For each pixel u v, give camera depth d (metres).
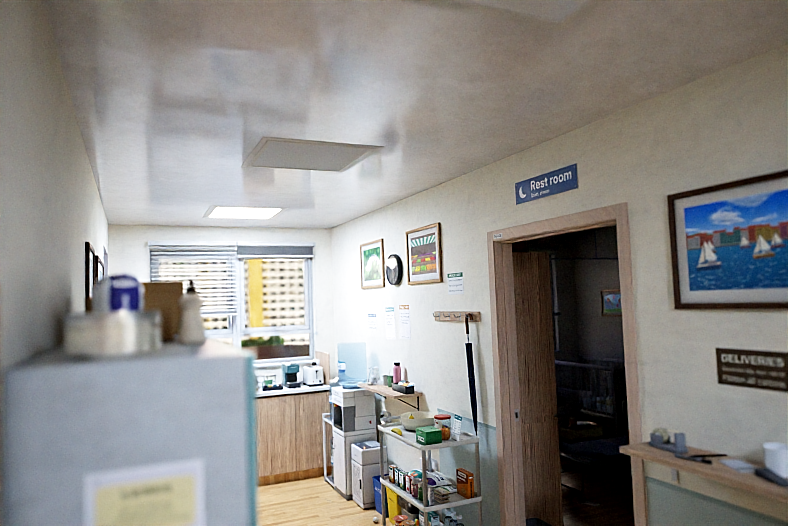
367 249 5.571
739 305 2.148
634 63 2.134
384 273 5.216
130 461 1.113
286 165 3.497
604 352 7.511
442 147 3.227
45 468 1.056
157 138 2.861
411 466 4.742
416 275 4.614
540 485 3.954
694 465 2.105
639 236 2.594
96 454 1.091
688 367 2.369
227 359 1.200
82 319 1.198
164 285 2.142
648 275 2.550
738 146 2.168
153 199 4.459
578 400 6.850
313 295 6.511
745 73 2.141
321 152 3.223
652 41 1.951
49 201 1.670
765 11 1.767
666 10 1.739
